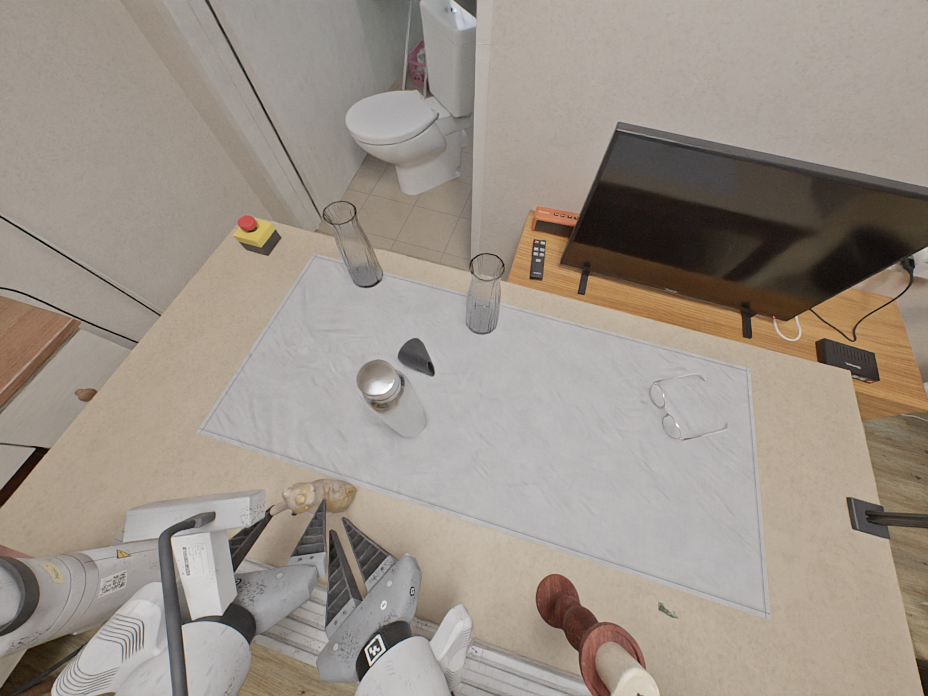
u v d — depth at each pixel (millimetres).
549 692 476
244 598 292
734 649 530
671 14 673
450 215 1938
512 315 782
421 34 2706
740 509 619
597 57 768
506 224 1307
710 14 658
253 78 1234
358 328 752
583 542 585
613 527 597
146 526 244
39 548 552
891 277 1036
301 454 631
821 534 606
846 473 655
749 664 522
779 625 545
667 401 705
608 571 569
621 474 637
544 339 758
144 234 1198
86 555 404
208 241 1439
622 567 571
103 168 1040
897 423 1492
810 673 520
